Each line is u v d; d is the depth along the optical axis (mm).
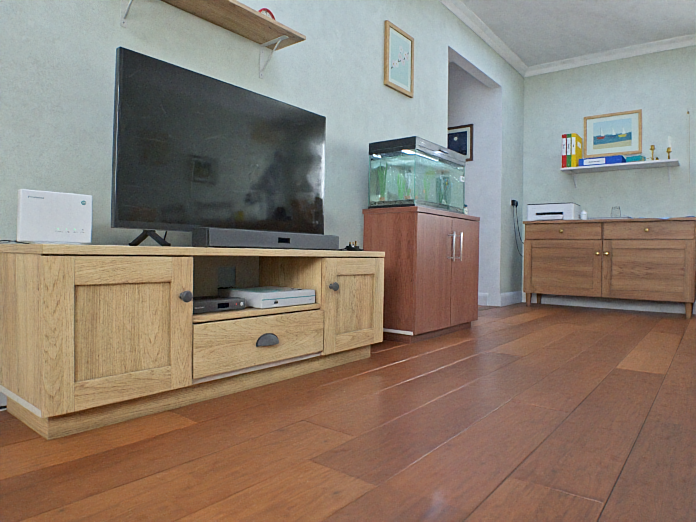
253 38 2077
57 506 841
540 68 4776
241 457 1084
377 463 1068
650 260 3843
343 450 1137
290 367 1789
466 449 1150
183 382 1379
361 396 1575
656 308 4158
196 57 1884
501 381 1784
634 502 891
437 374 1882
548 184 4766
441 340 2636
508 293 4604
